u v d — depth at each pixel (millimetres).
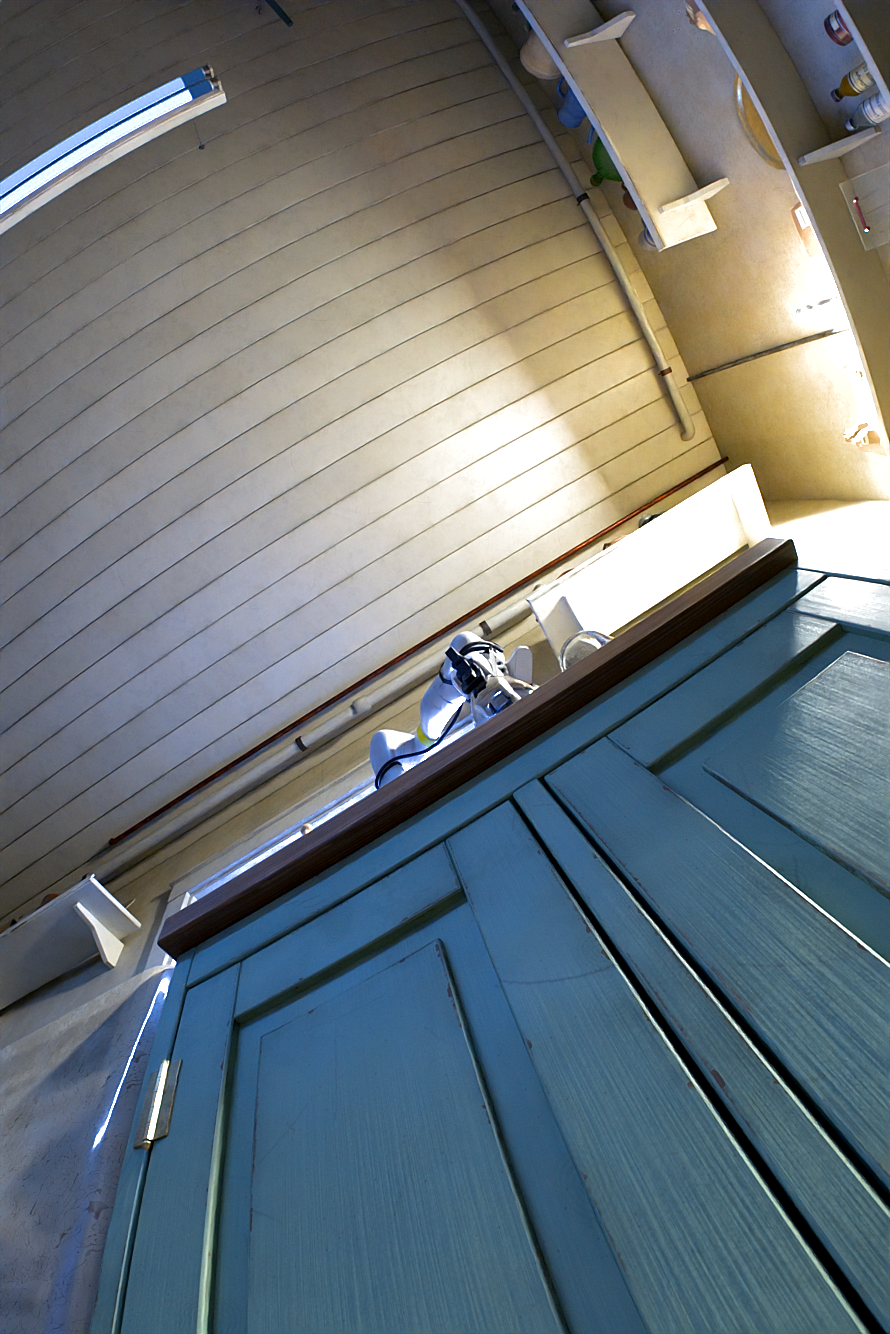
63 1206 207
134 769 2076
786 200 1255
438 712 1016
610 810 283
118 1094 279
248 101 1484
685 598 409
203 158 1519
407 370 1917
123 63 1315
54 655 1883
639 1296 102
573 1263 121
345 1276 137
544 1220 136
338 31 1456
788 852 210
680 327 2022
